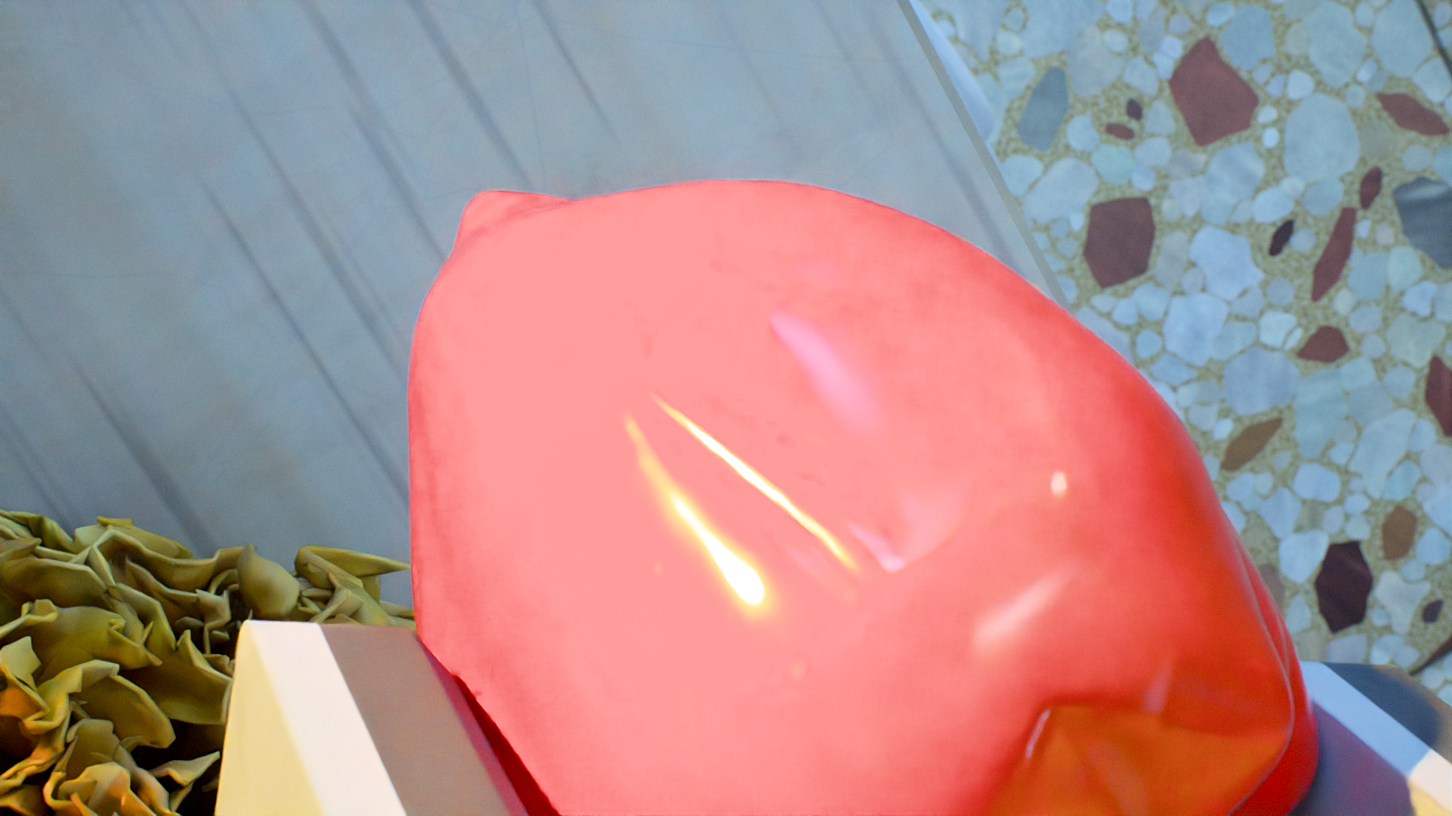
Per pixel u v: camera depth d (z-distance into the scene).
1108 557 0.123
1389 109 1.292
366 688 0.126
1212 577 0.127
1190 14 1.262
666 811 0.122
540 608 0.128
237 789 0.131
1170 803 0.125
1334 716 0.140
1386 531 1.350
